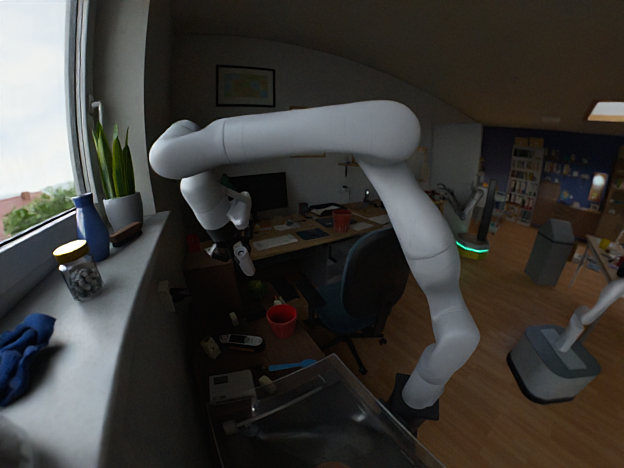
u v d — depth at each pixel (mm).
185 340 671
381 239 809
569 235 1389
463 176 2853
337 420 345
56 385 92
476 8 759
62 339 139
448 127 2868
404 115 229
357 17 1172
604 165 2000
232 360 584
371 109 230
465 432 642
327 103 2056
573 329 614
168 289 547
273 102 1768
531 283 1736
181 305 812
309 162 2168
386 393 991
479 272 2149
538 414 563
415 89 2665
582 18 445
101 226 327
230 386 468
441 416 772
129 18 407
